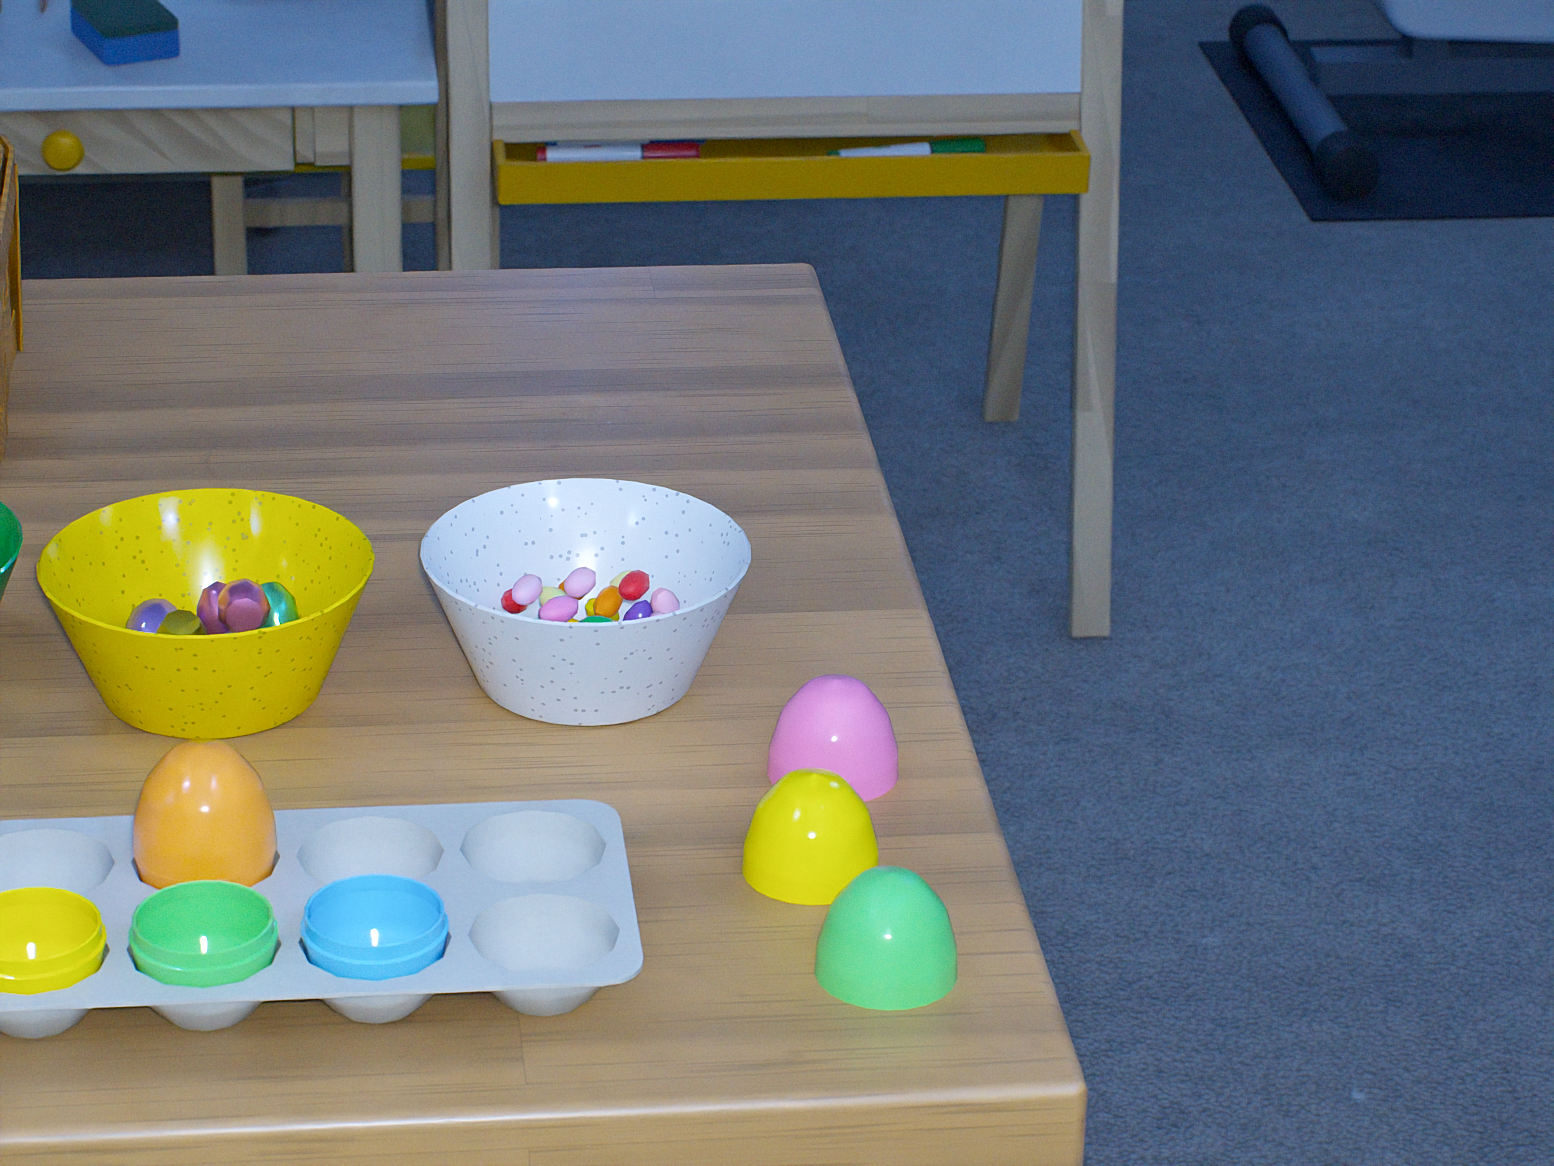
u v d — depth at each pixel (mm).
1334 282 4163
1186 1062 2846
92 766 1276
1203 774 3221
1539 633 3459
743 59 3264
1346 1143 2761
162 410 1522
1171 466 3746
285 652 1273
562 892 1175
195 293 1625
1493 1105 2808
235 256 3674
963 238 4246
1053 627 3445
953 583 3515
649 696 1304
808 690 1270
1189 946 2986
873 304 4077
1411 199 4367
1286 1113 2792
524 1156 1116
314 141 3229
